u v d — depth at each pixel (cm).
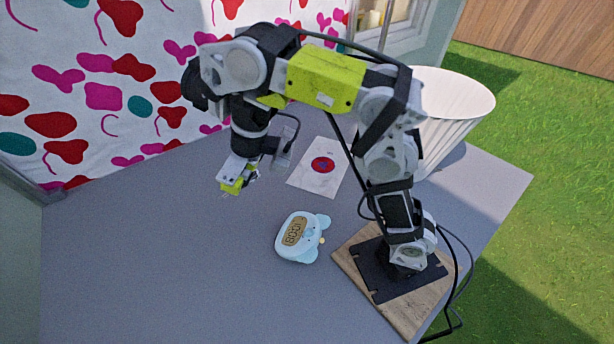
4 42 43.5
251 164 36.2
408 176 28.0
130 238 54.7
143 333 41.5
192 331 41.8
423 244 37.0
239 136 32.5
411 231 35.1
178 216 59.2
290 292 46.6
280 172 35.1
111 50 54.1
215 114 30.3
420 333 41.8
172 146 77.4
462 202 63.0
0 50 43.7
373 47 124.3
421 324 41.8
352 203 62.5
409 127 22.4
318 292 46.7
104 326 42.1
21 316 81.2
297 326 42.5
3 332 80.0
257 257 51.7
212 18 63.6
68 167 61.8
